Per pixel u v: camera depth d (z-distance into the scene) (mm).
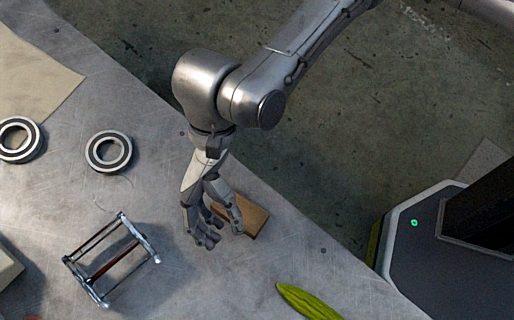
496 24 644
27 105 970
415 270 1516
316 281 888
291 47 596
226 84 579
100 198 915
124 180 930
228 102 576
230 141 660
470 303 1491
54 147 944
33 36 1027
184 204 714
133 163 943
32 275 858
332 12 623
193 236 751
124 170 937
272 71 579
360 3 633
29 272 859
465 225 1416
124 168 931
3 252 809
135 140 960
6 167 923
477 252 1550
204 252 892
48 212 899
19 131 949
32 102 973
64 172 928
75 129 960
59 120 964
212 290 870
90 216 902
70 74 1000
